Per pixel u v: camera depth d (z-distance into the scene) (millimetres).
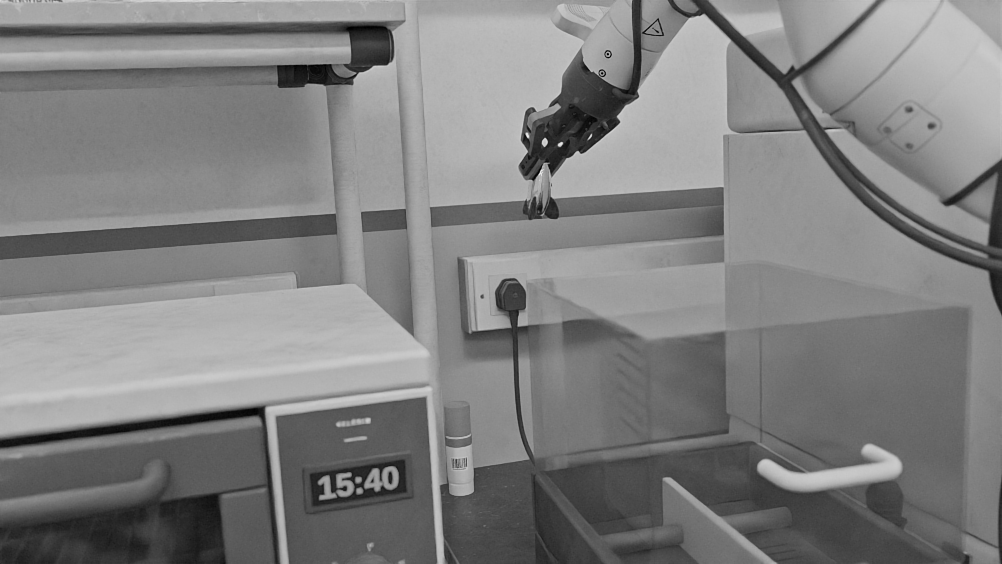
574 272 1148
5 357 619
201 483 529
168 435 521
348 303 769
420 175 1034
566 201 1168
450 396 1157
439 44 1093
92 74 920
